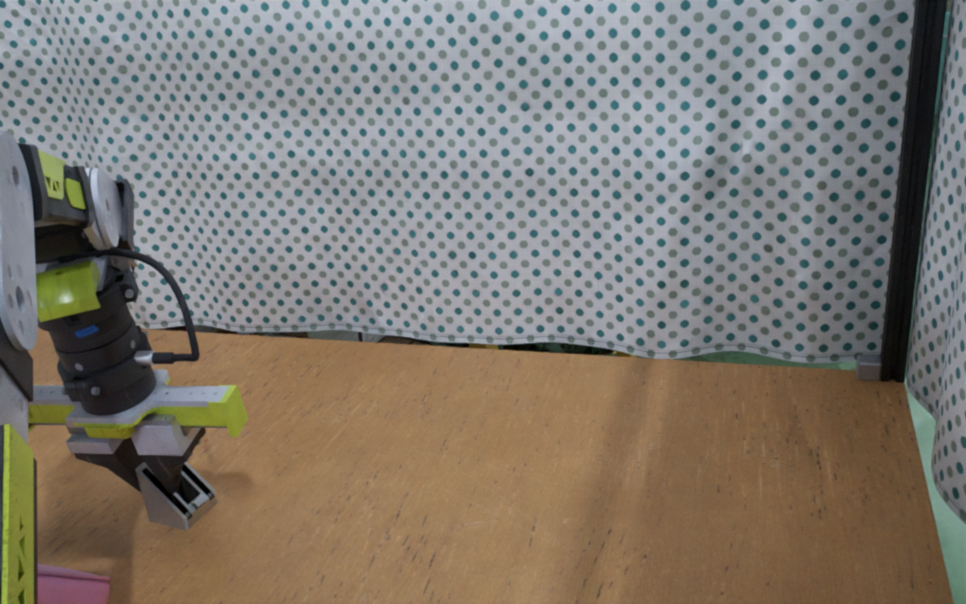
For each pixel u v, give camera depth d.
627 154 0.870
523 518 0.716
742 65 0.816
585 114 0.876
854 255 0.848
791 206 0.846
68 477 0.833
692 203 0.866
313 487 0.782
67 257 0.674
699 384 0.879
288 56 0.942
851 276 0.857
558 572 0.656
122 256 0.669
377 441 0.840
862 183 0.820
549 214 0.930
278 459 0.828
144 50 0.989
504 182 0.921
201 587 0.677
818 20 0.775
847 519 0.679
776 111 0.822
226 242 1.046
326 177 0.991
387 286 1.019
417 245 0.979
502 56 0.870
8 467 0.349
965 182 0.704
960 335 0.650
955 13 0.712
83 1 0.975
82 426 0.705
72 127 1.067
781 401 0.837
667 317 0.913
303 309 1.065
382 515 0.737
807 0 0.774
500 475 0.772
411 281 1.002
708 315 0.917
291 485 0.788
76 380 0.657
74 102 1.045
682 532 0.683
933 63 0.733
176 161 1.034
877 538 0.657
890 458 0.743
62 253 0.621
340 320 1.065
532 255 0.952
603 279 0.936
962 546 1.709
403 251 0.992
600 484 0.747
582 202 0.913
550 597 0.634
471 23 0.863
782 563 0.643
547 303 0.972
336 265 1.035
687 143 0.842
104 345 0.655
